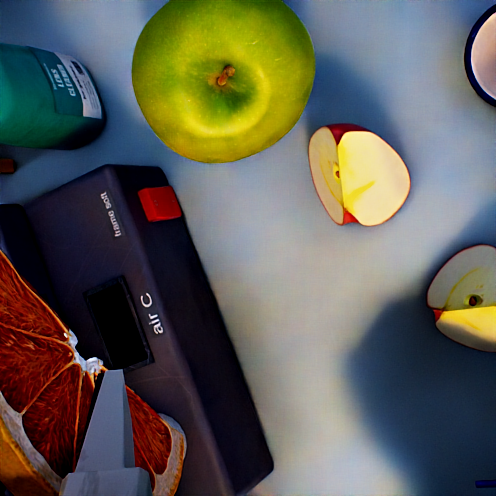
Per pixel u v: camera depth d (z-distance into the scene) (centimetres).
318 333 50.0
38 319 21.7
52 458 19.8
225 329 52.2
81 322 47.6
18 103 46.0
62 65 51.1
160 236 48.5
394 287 48.1
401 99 47.1
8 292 21.0
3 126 46.0
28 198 56.7
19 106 46.1
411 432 48.4
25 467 18.8
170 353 45.8
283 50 41.5
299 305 50.3
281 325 50.8
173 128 42.6
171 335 45.9
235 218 51.3
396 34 47.0
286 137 49.8
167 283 47.2
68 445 20.5
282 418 51.2
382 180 45.3
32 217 48.2
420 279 47.5
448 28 45.9
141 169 49.5
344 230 48.9
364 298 48.8
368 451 49.4
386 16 47.1
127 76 53.3
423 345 47.7
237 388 50.1
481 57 41.4
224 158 44.1
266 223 50.6
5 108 45.3
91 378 22.7
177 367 45.7
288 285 50.4
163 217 48.2
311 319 50.1
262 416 51.7
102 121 53.4
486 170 45.8
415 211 47.3
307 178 49.5
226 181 51.4
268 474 50.1
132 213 46.6
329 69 48.5
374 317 48.7
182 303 47.9
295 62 42.1
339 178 44.7
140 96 43.2
